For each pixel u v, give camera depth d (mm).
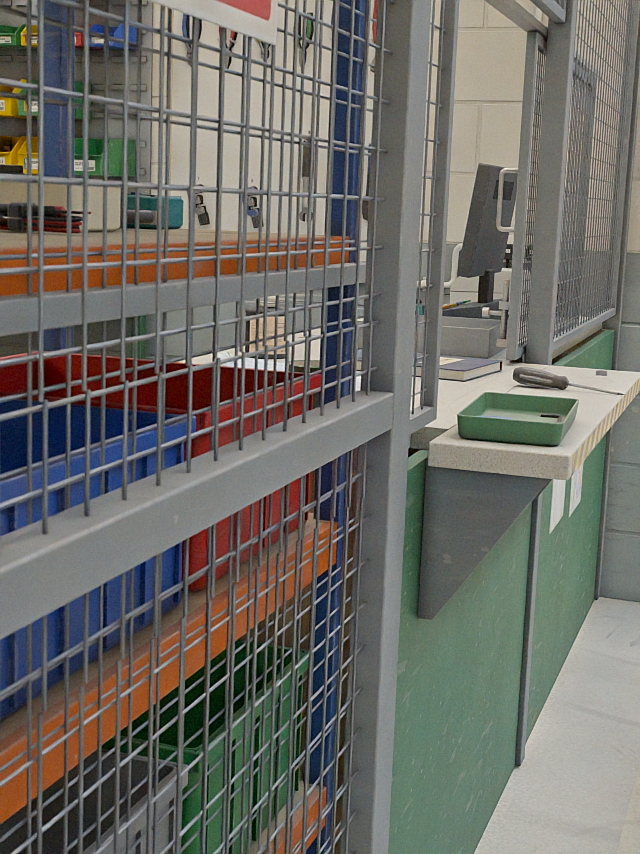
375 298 1396
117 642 1158
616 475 4184
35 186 1313
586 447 1889
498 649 2586
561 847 2574
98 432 1289
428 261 1819
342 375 1621
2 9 788
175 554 1256
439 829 2195
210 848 1418
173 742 1751
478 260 3370
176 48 4431
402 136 1360
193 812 1372
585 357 3449
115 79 4528
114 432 1283
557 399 2026
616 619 4034
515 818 2688
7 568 697
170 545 891
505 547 2555
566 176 3183
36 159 4394
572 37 2672
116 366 1690
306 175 4318
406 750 1914
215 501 959
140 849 1233
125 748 1376
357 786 1490
